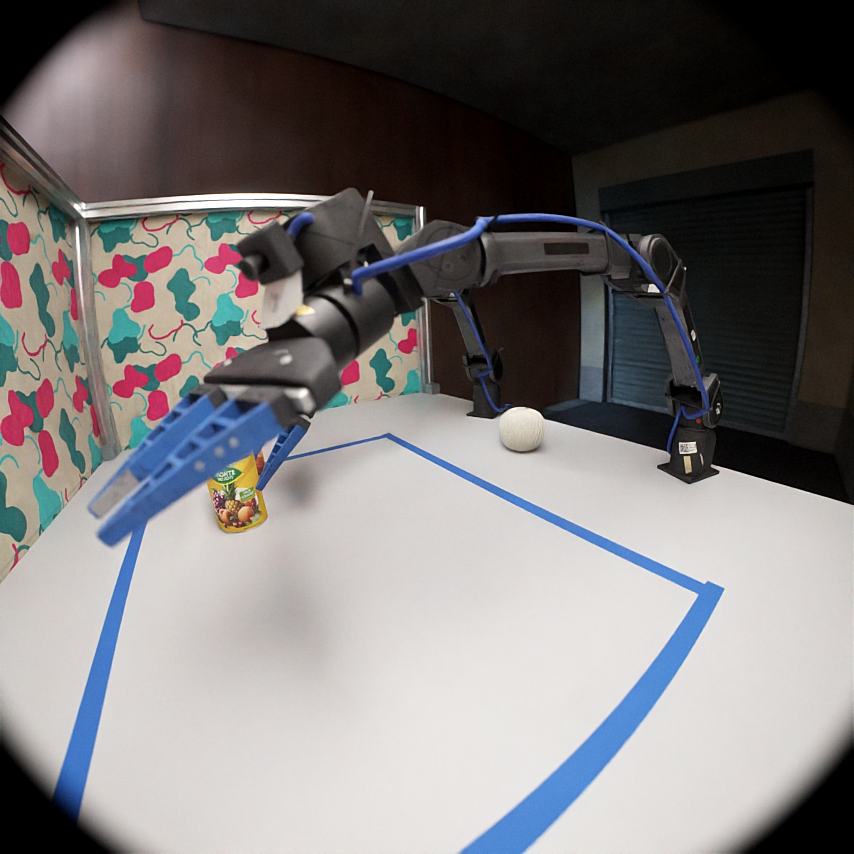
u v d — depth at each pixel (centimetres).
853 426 158.7
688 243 286.9
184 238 75.1
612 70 183.3
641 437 285.7
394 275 25.0
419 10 141.0
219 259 82.4
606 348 400.5
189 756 14.2
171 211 68.9
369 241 23.6
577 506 45.7
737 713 14.4
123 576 30.4
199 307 82.7
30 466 36.8
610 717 16.9
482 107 259.3
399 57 186.0
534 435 64.2
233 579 32.8
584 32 150.2
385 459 67.0
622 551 34.7
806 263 195.3
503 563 35.6
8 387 33.5
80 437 57.5
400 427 87.3
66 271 54.0
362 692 20.9
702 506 40.6
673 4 114.7
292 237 20.5
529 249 28.2
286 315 20.2
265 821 11.5
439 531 42.6
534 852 10.2
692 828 9.5
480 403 92.1
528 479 55.3
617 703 17.8
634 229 334.1
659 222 306.5
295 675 22.0
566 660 22.4
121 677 18.5
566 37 157.3
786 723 12.6
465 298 73.7
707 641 20.6
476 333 76.2
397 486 55.5
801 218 189.6
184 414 18.0
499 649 24.5
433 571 35.1
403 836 11.4
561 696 19.4
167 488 12.9
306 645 25.1
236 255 84.9
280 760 15.1
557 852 10.0
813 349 201.2
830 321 184.6
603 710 17.6
